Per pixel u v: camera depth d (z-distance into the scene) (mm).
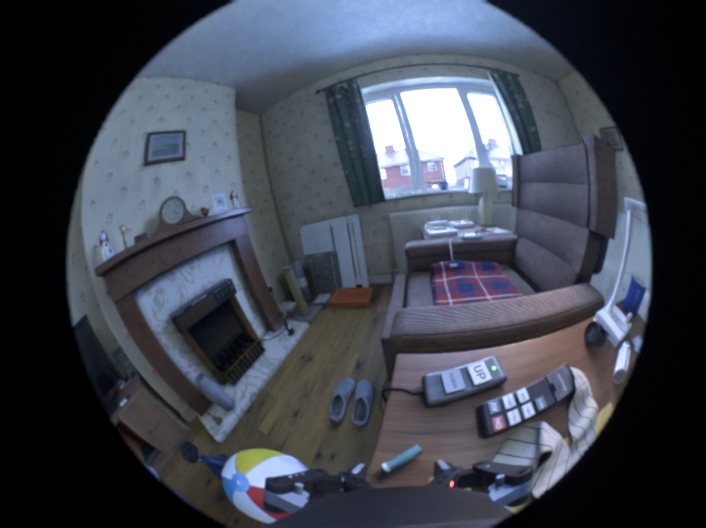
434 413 157
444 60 644
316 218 1812
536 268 472
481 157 1159
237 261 1093
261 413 609
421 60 729
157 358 338
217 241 856
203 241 754
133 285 288
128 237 282
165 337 467
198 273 776
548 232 378
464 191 1240
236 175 1062
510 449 53
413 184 1521
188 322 587
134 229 320
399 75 903
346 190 1594
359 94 1072
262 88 921
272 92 1063
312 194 1709
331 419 599
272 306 1310
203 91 424
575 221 220
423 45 536
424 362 247
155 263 436
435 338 307
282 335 1238
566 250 280
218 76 420
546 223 388
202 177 761
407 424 153
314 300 1818
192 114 465
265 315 1245
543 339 168
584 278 205
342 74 1012
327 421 589
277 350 1072
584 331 96
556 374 89
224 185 965
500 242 714
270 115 1393
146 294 396
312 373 906
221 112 713
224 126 805
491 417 104
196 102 433
